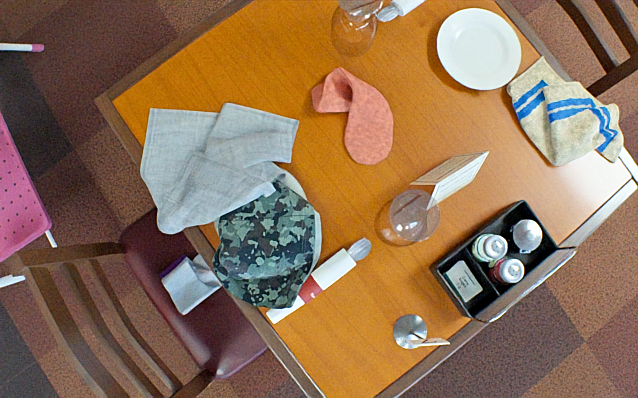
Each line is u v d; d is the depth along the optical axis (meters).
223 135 0.947
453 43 0.973
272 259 0.883
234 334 1.191
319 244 0.911
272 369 1.627
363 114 0.938
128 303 1.645
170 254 1.212
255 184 0.873
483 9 0.973
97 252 1.079
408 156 0.954
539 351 1.645
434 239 0.936
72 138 1.710
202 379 1.113
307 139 0.955
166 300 1.198
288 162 0.940
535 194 0.949
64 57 1.747
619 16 1.038
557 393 1.628
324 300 0.919
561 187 0.952
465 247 0.889
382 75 0.973
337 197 0.943
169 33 1.762
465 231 0.938
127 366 0.930
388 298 0.921
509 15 0.994
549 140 0.954
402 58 0.978
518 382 1.632
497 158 0.956
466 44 0.974
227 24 0.981
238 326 1.193
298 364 0.905
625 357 1.645
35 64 1.743
